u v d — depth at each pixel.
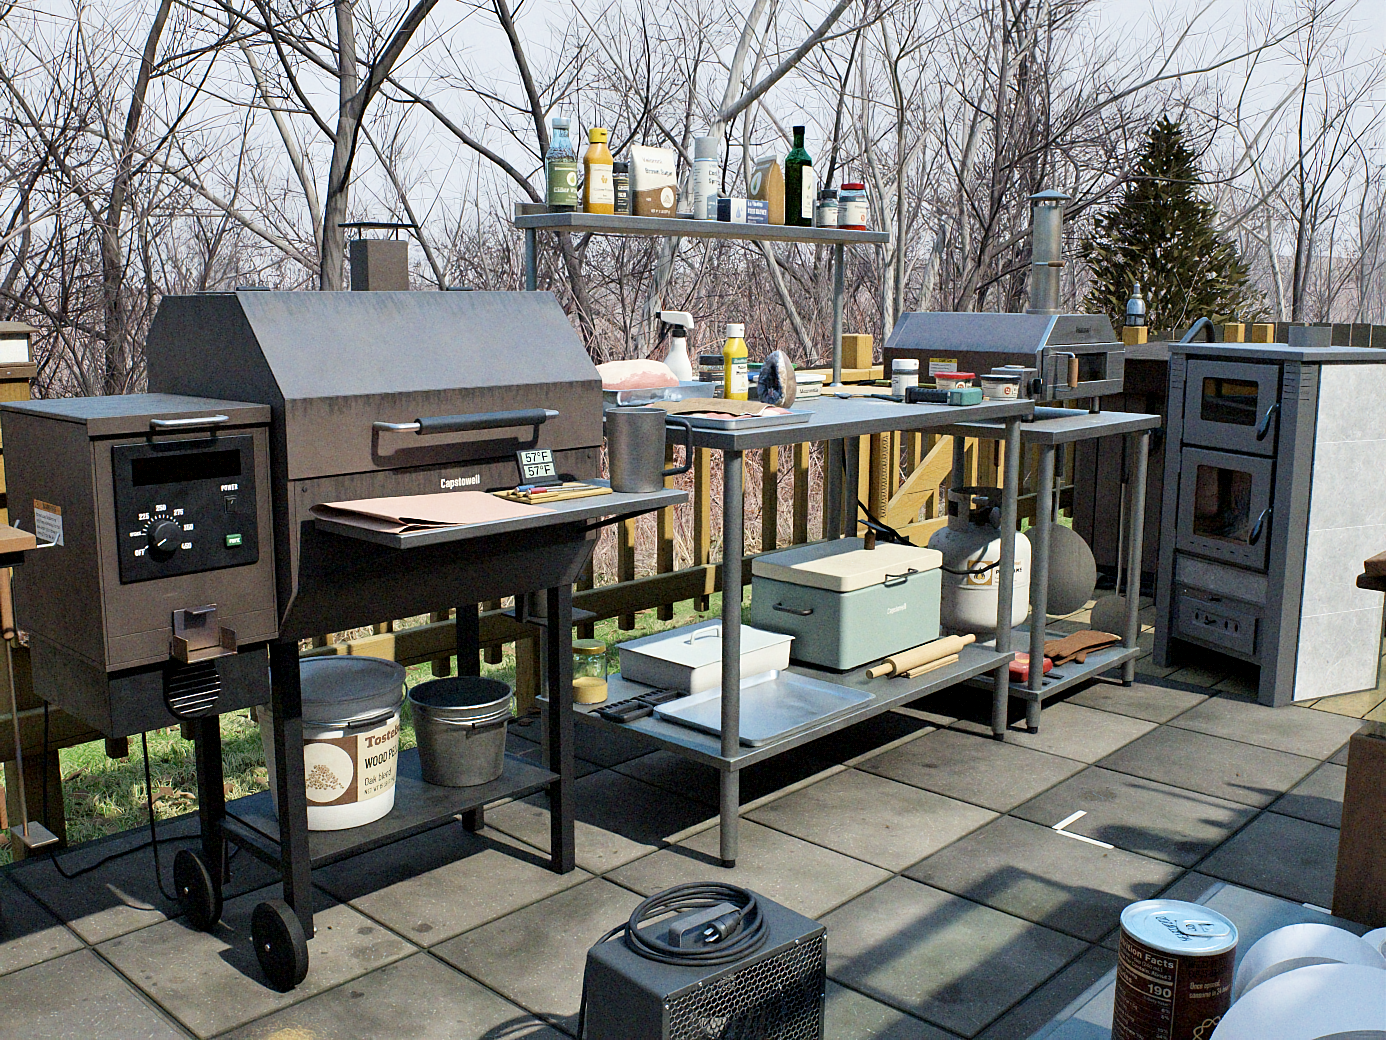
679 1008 1.644
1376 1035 0.662
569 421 2.396
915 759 3.289
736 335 3.094
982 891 2.554
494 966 2.262
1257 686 3.897
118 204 11.454
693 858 2.706
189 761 4.202
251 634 2.026
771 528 4.353
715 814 2.939
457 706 2.668
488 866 2.665
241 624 2.012
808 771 3.208
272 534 2.034
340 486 2.067
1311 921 1.103
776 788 3.097
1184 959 0.829
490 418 2.172
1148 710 3.672
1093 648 3.831
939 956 2.301
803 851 2.741
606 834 2.827
